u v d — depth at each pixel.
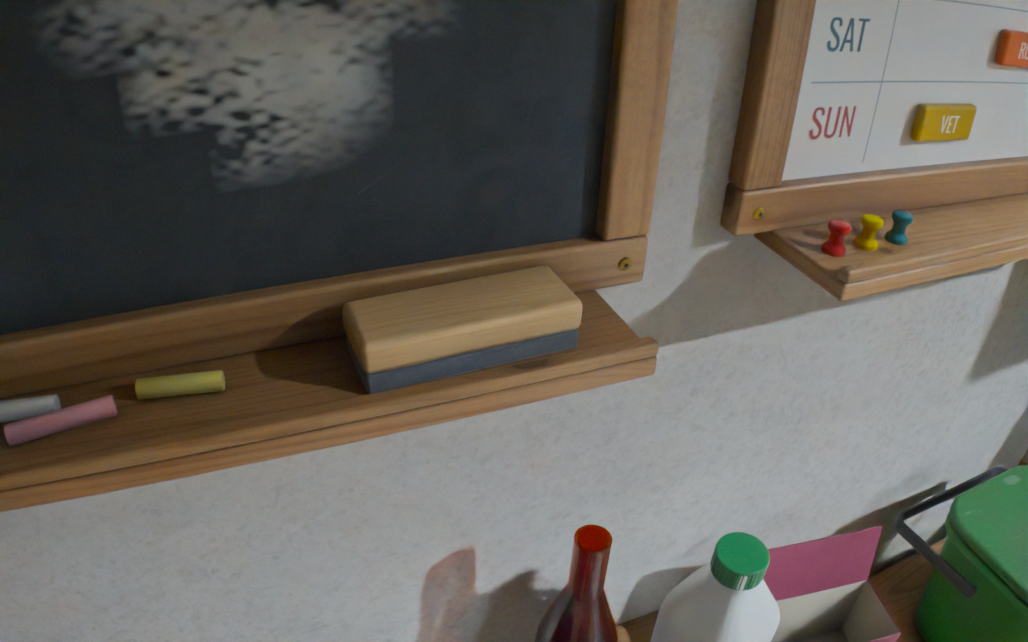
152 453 0.297
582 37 0.356
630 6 0.346
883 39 0.425
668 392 0.528
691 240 0.462
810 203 0.459
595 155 0.394
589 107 0.378
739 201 0.438
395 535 0.501
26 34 0.261
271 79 0.311
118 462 0.293
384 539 0.499
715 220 0.461
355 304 0.357
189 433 0.305
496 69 0.349
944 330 0.635
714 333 0.514
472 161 0.370
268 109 0.319
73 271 0.320
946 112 0.465
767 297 0.516
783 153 0.429
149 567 0.437
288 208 0.346
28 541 0.392
